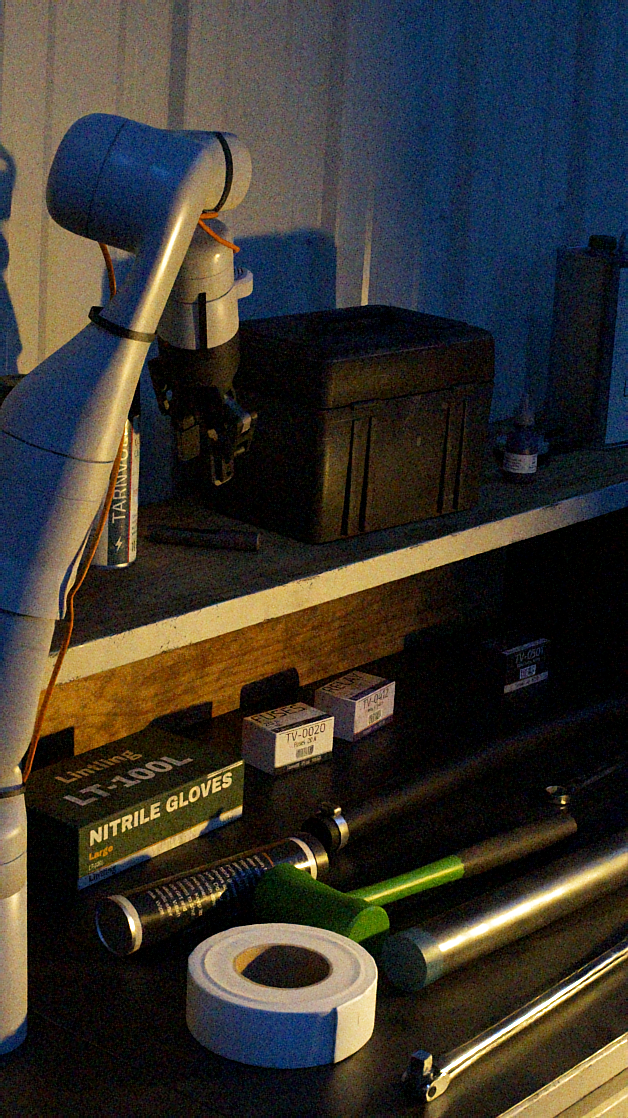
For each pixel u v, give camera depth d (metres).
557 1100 1.636
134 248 1.466
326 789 2.183
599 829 2.118
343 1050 1.649
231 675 2.370
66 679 1.776
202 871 1.856
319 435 2.059
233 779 2.076
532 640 2.525
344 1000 1.644
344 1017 1.639
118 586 1.939
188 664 2.309
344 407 2.067
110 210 1.444
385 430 2.120
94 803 1.958
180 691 2.309
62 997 1.725
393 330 2.172
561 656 2.624
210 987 1.652
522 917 1.844
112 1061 1.631
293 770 2.227
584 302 2.517
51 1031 1.670
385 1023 1.715
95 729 2.217
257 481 2.134
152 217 1.440
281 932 1.753
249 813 2.113
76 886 1.920
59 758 2.185
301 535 2.104
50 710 2.158
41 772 2.021
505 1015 1.738
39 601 1.506
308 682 2.483
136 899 1.797
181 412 1.972
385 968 1.784
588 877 1.917
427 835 2.085
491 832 2.099
